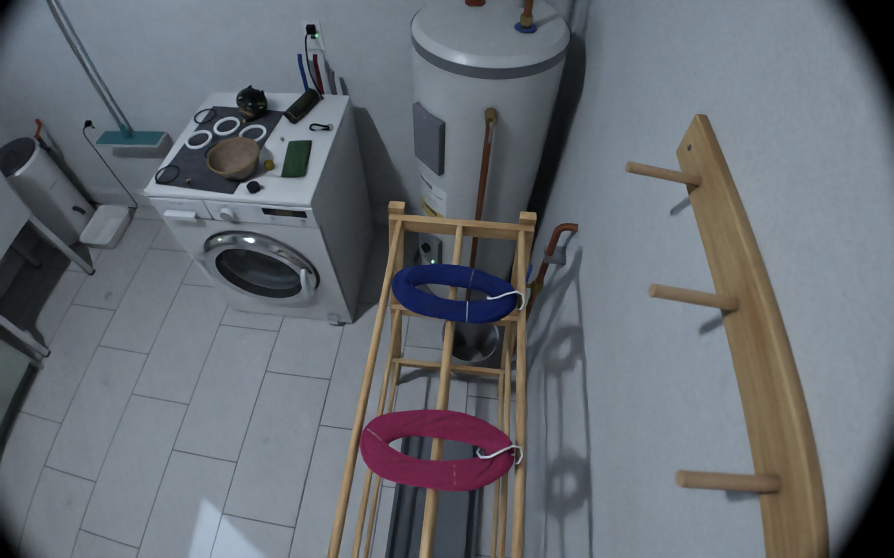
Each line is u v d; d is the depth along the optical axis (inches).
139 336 80.42
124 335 80.55
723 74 19.80
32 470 65.79
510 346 47.22
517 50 41.79
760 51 16.73
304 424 71.25
